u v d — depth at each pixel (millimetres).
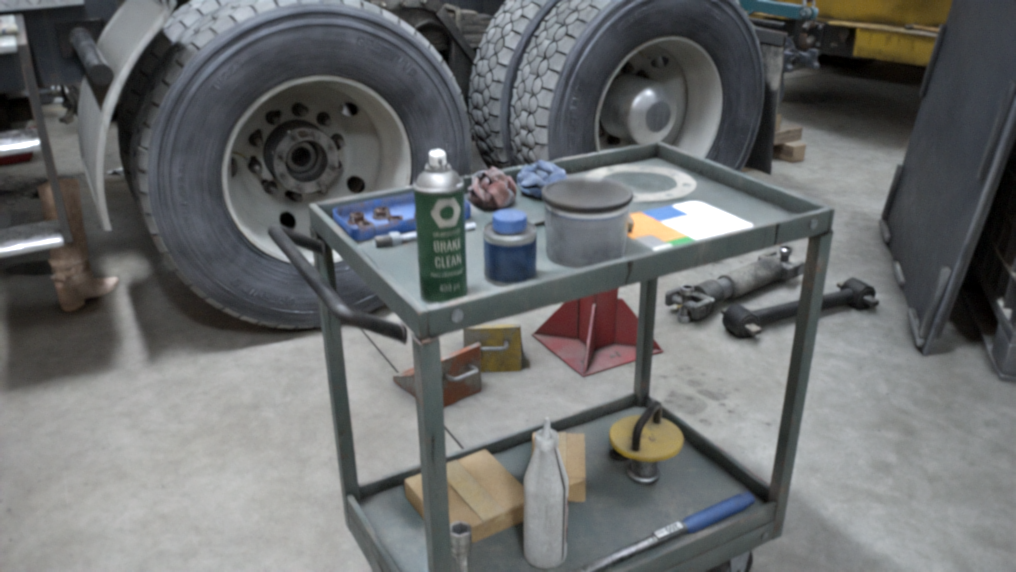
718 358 2572
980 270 2735
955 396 2358
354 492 1667
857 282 2842
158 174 2316
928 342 2540
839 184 4038
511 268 1173
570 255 1234
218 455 2162
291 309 2661
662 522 1622
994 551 1802
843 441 2178
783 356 2577
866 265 3179
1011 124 2224
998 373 2440
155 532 1901
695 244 1248
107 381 2496
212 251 2466
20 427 2281
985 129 2404
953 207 2565
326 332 1504
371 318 1091
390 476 1716
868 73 6414
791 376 1514
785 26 3252
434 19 3167
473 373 2309
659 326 2764
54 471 2105
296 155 2810
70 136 5059
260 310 2615
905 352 2586
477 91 3246
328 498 2005
